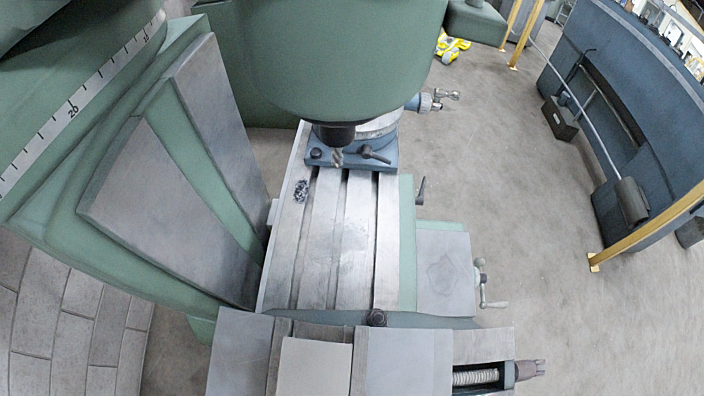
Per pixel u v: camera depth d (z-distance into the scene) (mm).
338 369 250
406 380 273
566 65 1834
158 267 260
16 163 95
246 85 1475
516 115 2065
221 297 397
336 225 527
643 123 1056
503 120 2005
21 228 111
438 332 307
